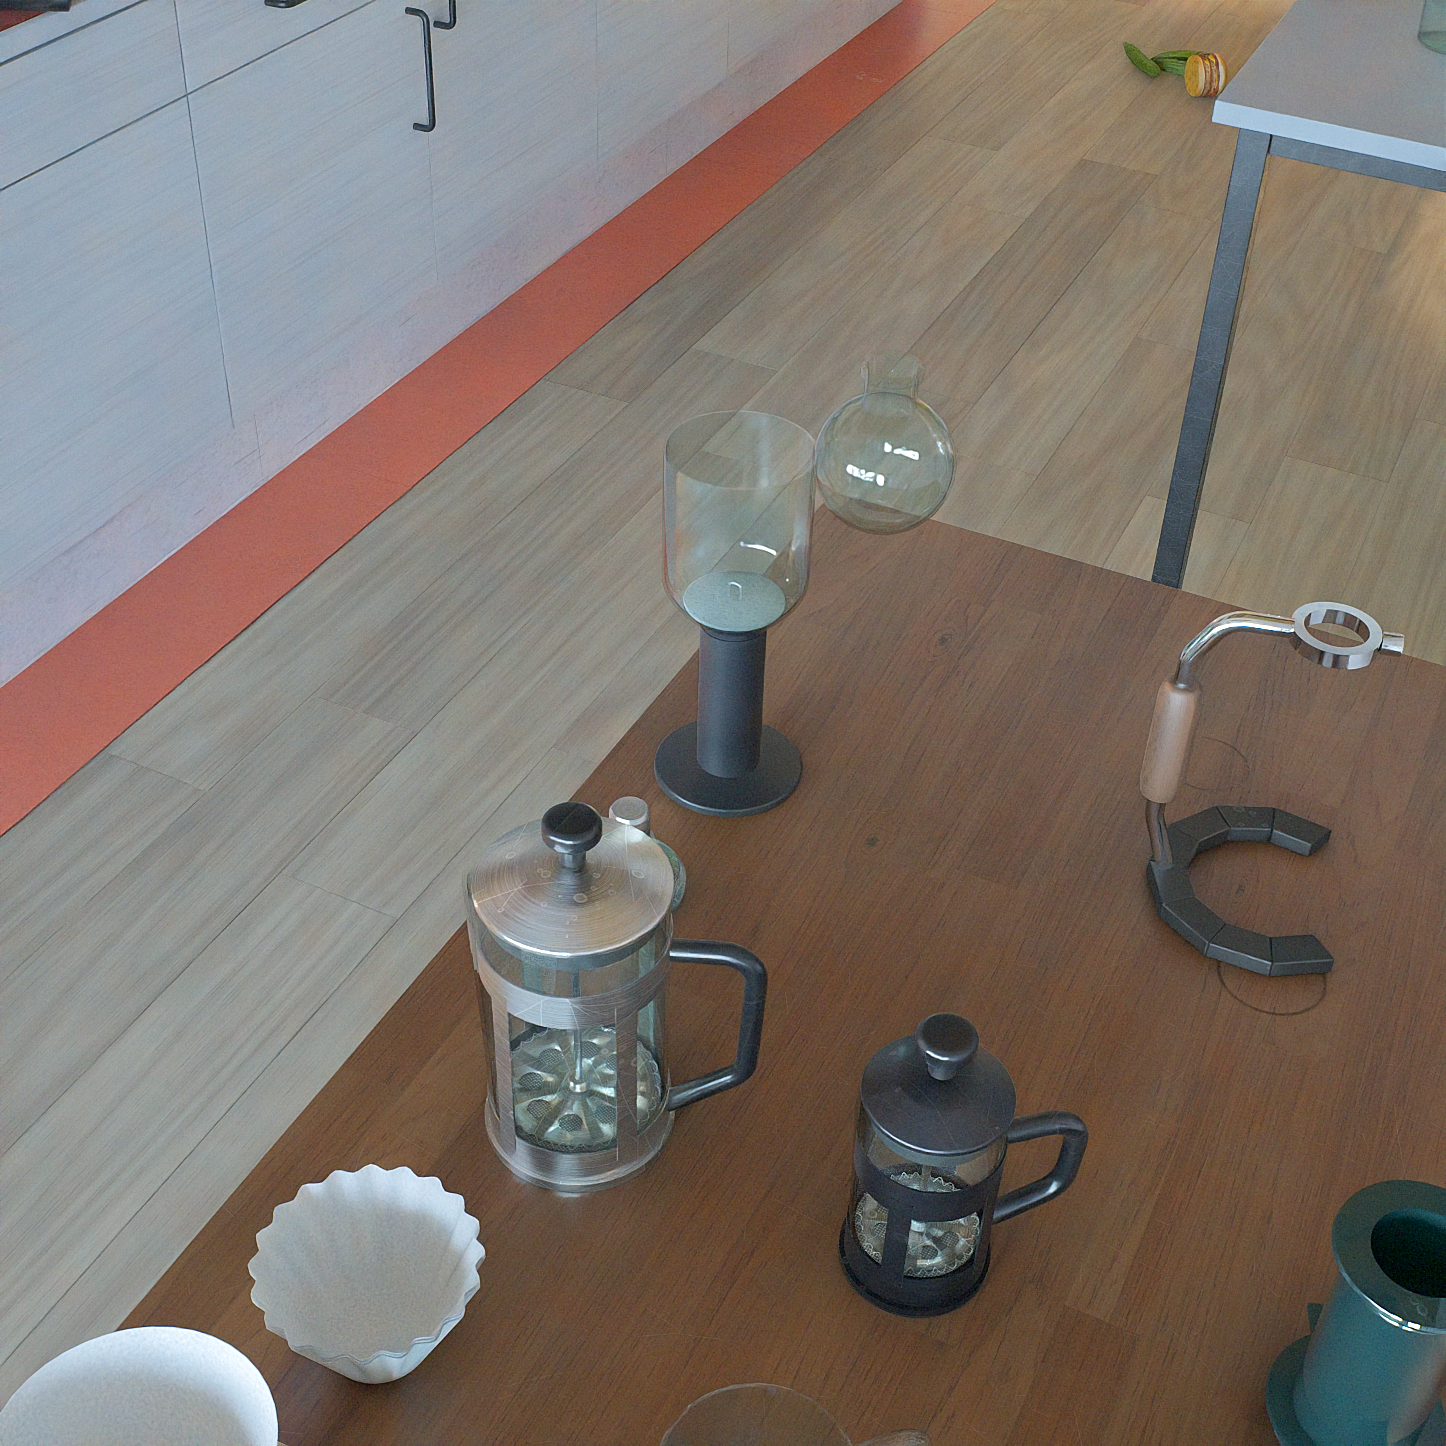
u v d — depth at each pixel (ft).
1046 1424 3.058
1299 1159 3.489
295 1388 3.068
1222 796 4.278
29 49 7.961
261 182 9.685
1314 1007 3.786
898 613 4.786
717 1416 3.054
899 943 3.893
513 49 11.467
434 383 11.603
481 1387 3.082
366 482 10.712
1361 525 10.679
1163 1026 3.737
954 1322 3.203
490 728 9.061
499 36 11.282
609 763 4.305
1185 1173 3.459
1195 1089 3.614
